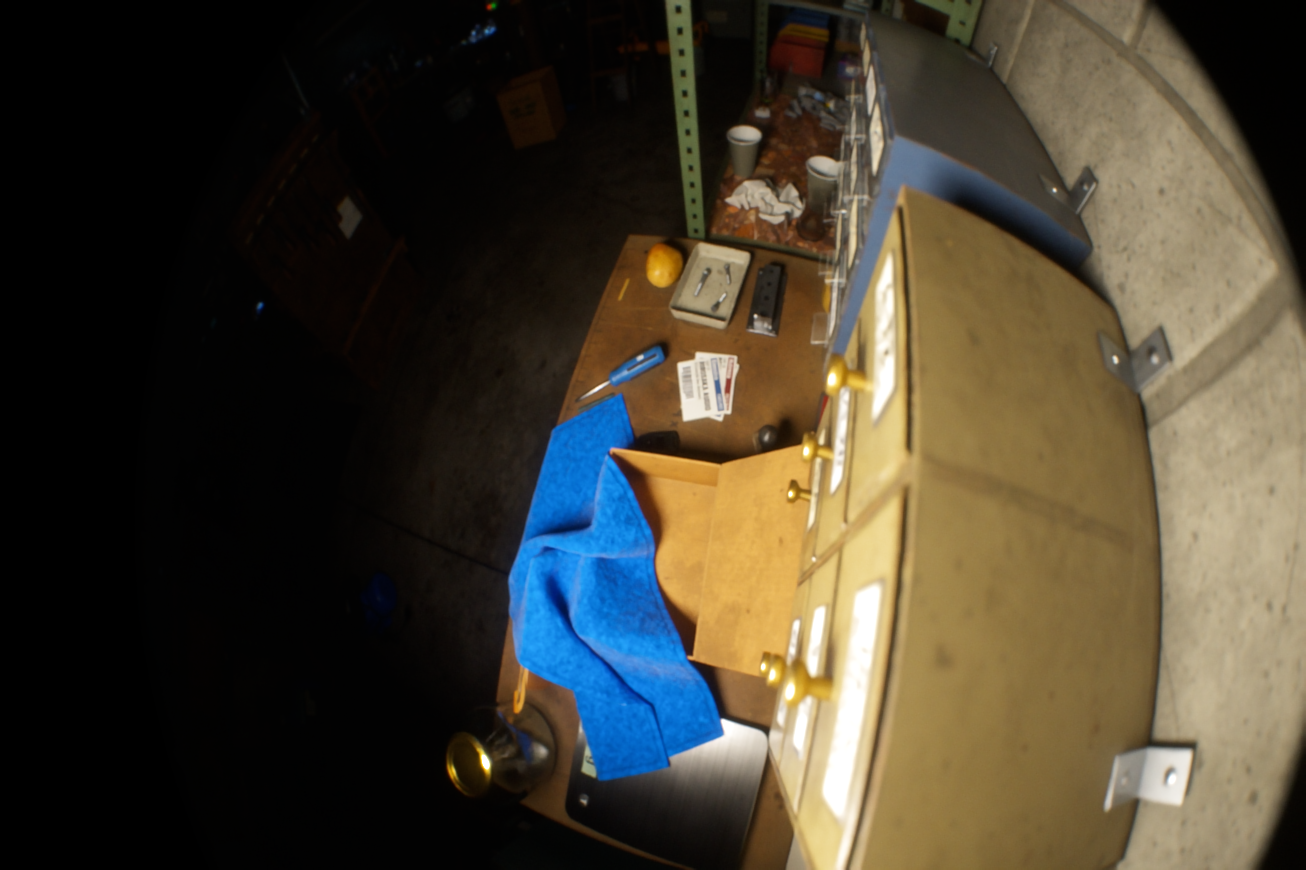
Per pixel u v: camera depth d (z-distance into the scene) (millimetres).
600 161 2073
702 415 677
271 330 1073
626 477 657
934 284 142
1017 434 127
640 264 766
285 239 636
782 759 255
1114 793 90
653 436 659
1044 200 169
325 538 1518
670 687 553
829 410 332
